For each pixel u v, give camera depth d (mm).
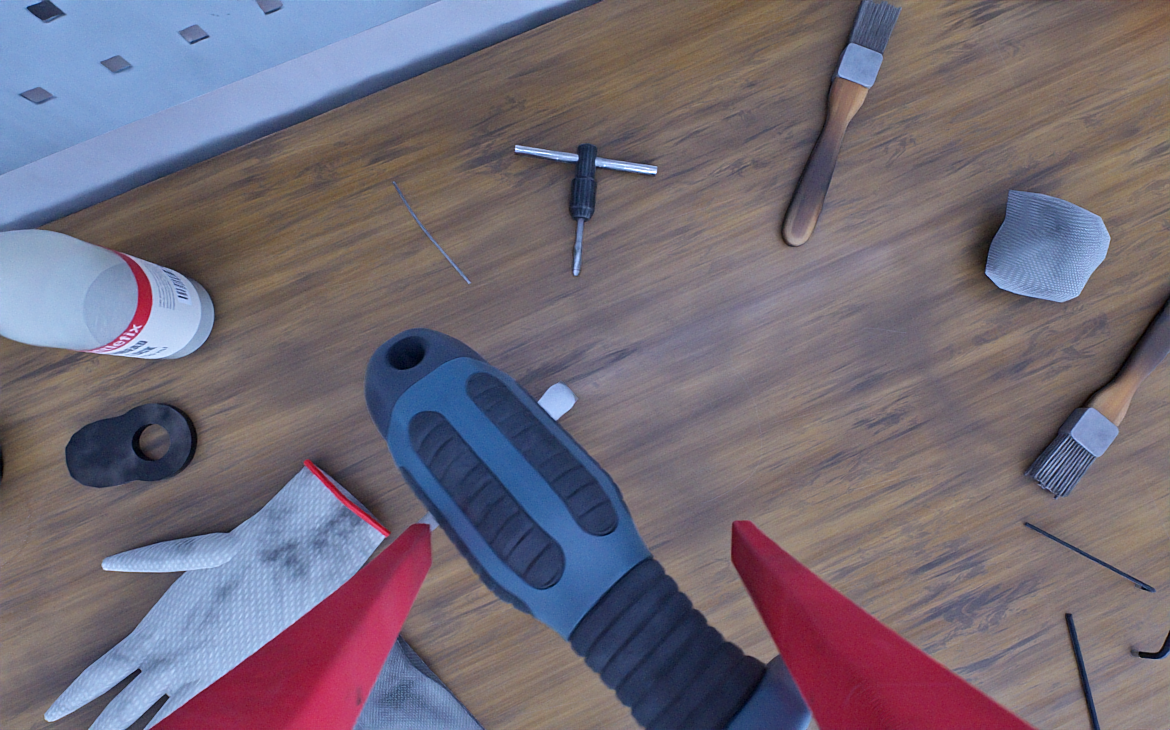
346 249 411
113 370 400
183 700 369
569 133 421
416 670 384
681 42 428
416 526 113
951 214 428
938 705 61
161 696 377
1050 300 426
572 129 421
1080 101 436
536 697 397
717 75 428
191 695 370
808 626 78
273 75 385
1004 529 415
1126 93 438
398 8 313
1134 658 413
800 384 416
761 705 86
